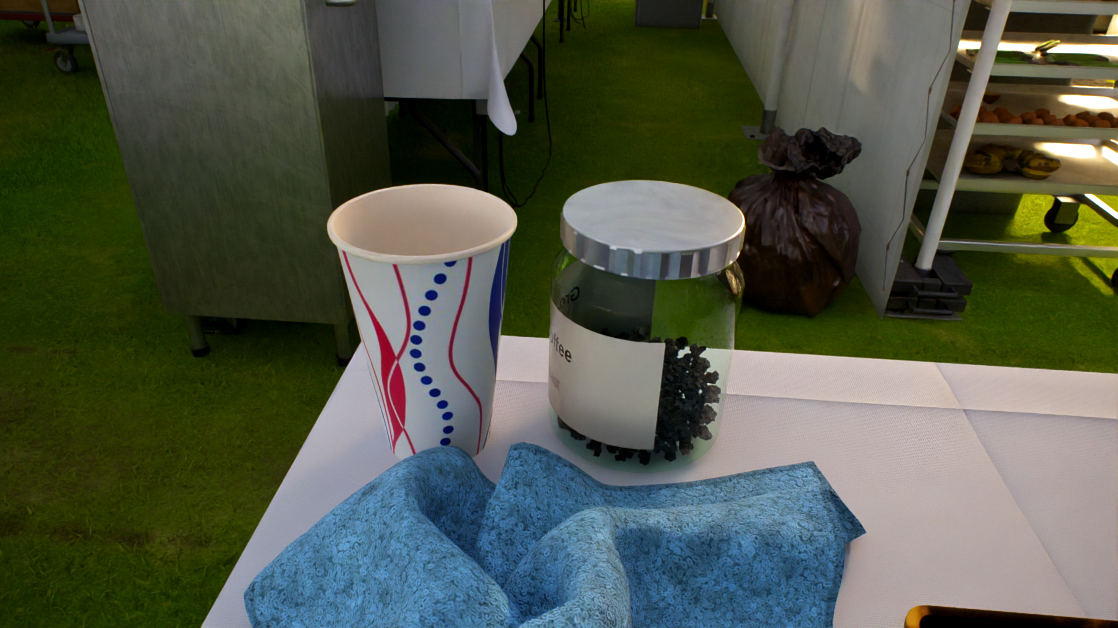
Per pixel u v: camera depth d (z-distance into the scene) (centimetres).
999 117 210.3
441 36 186.1
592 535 30.5
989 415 46.6
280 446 159.9
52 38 403.3
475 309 36.4
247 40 145.2
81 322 199.6
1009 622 32.2
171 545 136.5
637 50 500.1
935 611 32.6
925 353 195.0
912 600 34.8
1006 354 195.3
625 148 329.5
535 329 201.5
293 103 150.7
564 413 41.7
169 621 123.1
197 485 149.6
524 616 30.7
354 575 31.1
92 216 258.1
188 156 158.3
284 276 171.1
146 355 187.7
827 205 195.6
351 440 43.5
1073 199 253.6
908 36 196.4
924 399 47.9
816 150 206.1
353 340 195.2
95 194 274.6
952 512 39.6
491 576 33.1
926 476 41.9
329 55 154.7
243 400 172.6
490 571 33.2
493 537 34.0
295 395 175.0
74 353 187.9
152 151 158.5
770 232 197.9
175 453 156.4
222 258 170.1
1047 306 217.2
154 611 124.6
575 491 37.5
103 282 218.9
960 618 32.4
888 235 203.1
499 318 38.9
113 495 146.8
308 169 157.5
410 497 31.9
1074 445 44.4
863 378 49.8
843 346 197.1
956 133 193.1
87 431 162.8
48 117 352.0
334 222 36.9
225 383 178.0
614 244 35.3
